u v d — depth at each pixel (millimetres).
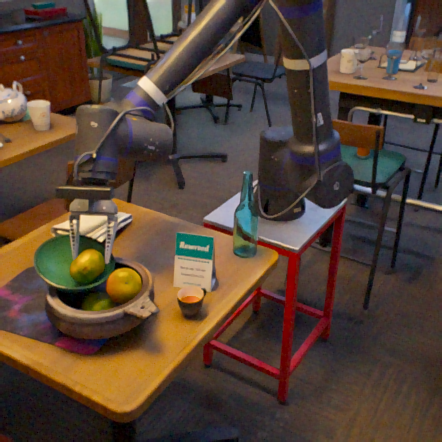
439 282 2822
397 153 2591
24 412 2069
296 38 1443
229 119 4943
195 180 3818
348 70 2725
